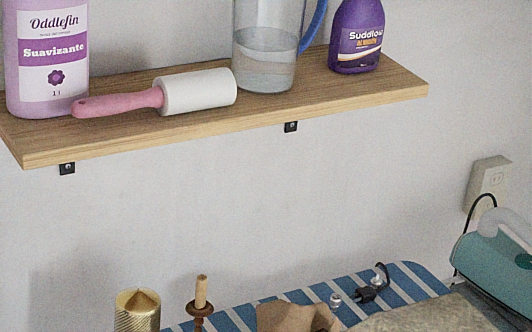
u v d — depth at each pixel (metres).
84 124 1.238
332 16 1.529
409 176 1.804
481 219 1.750
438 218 1.908
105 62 1.362
